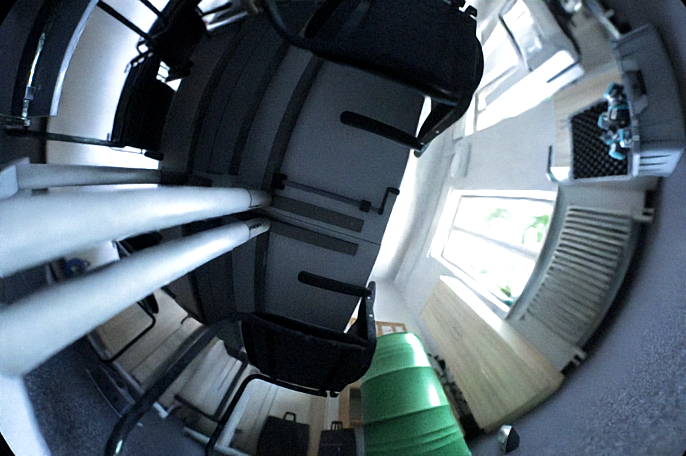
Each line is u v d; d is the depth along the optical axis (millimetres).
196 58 302
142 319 483
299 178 511
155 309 366
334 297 637
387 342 862
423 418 323
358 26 137
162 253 127
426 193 3324
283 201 497
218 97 340
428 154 3094
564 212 550
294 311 661
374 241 568
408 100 435
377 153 492
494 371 594
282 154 467
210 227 460
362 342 344
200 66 329
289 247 579
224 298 545
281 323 324
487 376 623
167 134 422
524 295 821
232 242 307
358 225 540
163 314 686
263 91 374
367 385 631
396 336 897
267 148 479
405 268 3716
